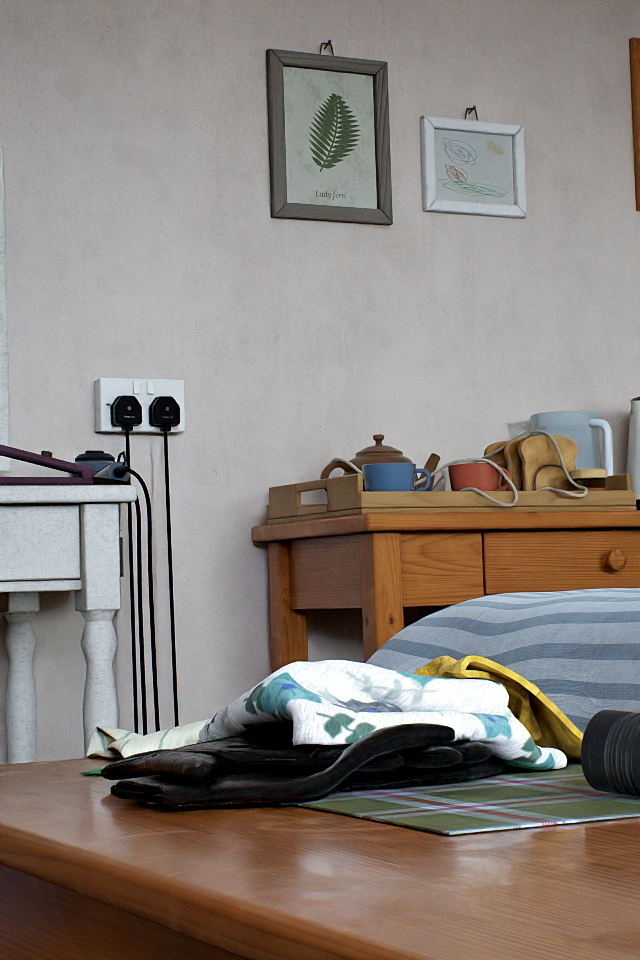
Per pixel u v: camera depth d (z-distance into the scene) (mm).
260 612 3150
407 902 695
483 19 3436
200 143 3164
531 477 3067
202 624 3102
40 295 3018
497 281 3408
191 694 3084
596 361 3493
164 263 3119
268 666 3149
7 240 3001
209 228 3160
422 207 3349
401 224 3327
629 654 1438
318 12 3284
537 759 1138
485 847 838
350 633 3222
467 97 3409
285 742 1112
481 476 2943
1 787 1194
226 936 716
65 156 3055
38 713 2966
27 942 1038
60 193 3047
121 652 3035
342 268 3268
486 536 2884
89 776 1249
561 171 3489
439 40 3391
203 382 3134
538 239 3455
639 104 3557
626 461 3506
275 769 1077
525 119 3461
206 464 3126
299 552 3043
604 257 3518
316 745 1102
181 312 3126
